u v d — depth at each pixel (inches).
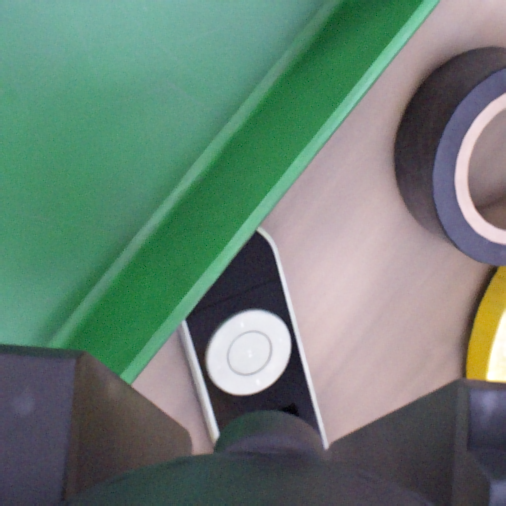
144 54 8.45
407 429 4.86
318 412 9.58
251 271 8.99
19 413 4.03
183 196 8.79
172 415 9.49
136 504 2.71
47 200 8.44
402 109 9.60
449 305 10.31
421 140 9.20
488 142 10.03
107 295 8.72
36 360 4.04
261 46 8.79
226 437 3.30
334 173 9.51
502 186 10.21
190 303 7.74
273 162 8.04
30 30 8.08
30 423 4.02
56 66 8.21
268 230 9.40
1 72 8.07
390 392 10.30
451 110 8.97
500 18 9.75
